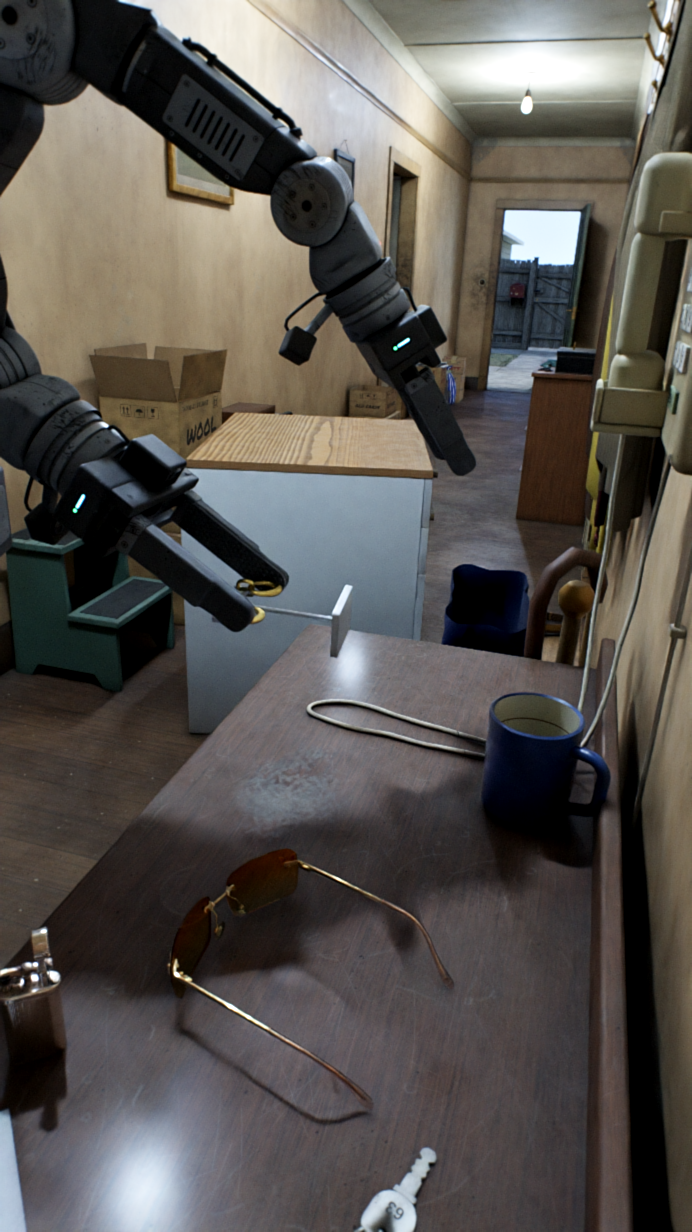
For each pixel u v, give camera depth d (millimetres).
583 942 569
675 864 549
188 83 629
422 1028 498
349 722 839
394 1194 405
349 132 5040
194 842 652
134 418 2779
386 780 744
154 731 2284
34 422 569
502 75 6350
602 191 8956
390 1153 426
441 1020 504
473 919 586
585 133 8546
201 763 758
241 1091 455
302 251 4569
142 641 2836
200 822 676
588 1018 510
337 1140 431
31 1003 451
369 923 578
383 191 5959
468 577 1576
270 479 1991
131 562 2962
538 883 624
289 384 4681
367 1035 492
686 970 468
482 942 565
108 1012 500
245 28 3525
